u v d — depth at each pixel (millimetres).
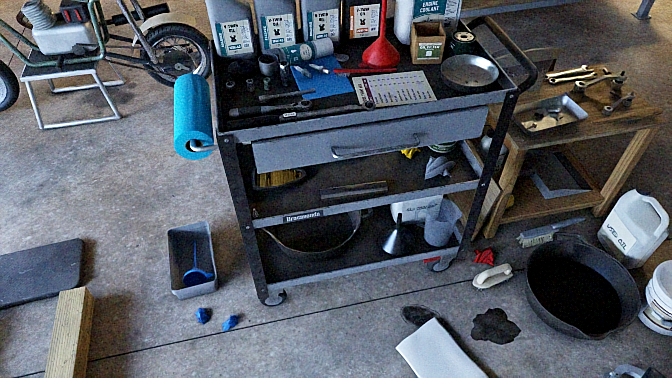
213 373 1593
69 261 1875
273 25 1307
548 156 2120
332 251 1639
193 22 2392
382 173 1508
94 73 2340
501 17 3227
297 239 1756
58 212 2085
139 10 2393
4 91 2429
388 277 1839
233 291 1805
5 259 1886
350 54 1377
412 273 1850
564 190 1937
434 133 1239
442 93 1243
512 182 1718
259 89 1264
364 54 1344
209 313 1744
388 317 1724
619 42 2986
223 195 2143
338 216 1829
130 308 1762
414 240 1734
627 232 1776
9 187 2191
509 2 2887
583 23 3154
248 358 1627
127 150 2356
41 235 2000
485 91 1246
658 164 2246
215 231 2003
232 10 1247
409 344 1639
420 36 1280
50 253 1902
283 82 1264
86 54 2402
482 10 2881
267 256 1711
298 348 1648
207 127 1239
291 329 1697
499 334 1675
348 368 1599
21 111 2576
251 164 1543
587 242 1944
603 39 3013
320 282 1827
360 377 1578
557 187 1992
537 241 1929
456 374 1574
